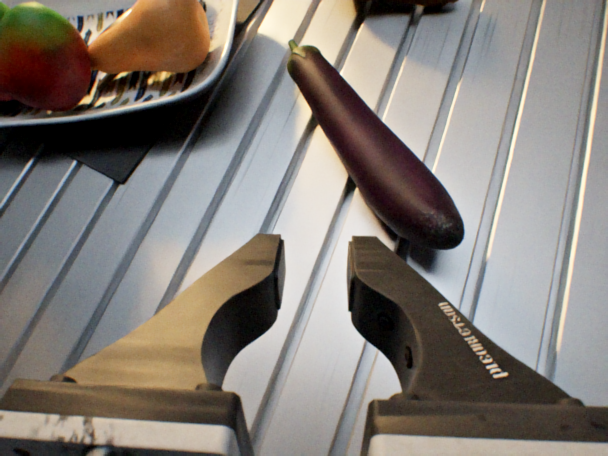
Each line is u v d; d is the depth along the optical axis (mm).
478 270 264
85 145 353
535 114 289
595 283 237
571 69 299
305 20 377
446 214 218
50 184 347
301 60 299
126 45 311
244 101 345
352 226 280
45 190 345
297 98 335
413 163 245
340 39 354
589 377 218
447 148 291
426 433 57
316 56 298
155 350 83
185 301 96
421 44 335
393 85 338
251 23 384
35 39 283
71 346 281
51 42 288
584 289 237
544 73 302
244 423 68
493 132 290
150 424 59
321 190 296
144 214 316
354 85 330
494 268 251
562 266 255
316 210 290
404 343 95
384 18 355
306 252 278
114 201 326
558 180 266
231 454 58
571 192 274
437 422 58
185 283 285
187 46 302
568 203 271
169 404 62
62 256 314
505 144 297
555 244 250
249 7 388
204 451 55
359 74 334
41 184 349
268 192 303
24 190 350
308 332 256
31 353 285
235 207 303
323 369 245
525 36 321
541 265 247
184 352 82
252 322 108
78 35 305
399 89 320
